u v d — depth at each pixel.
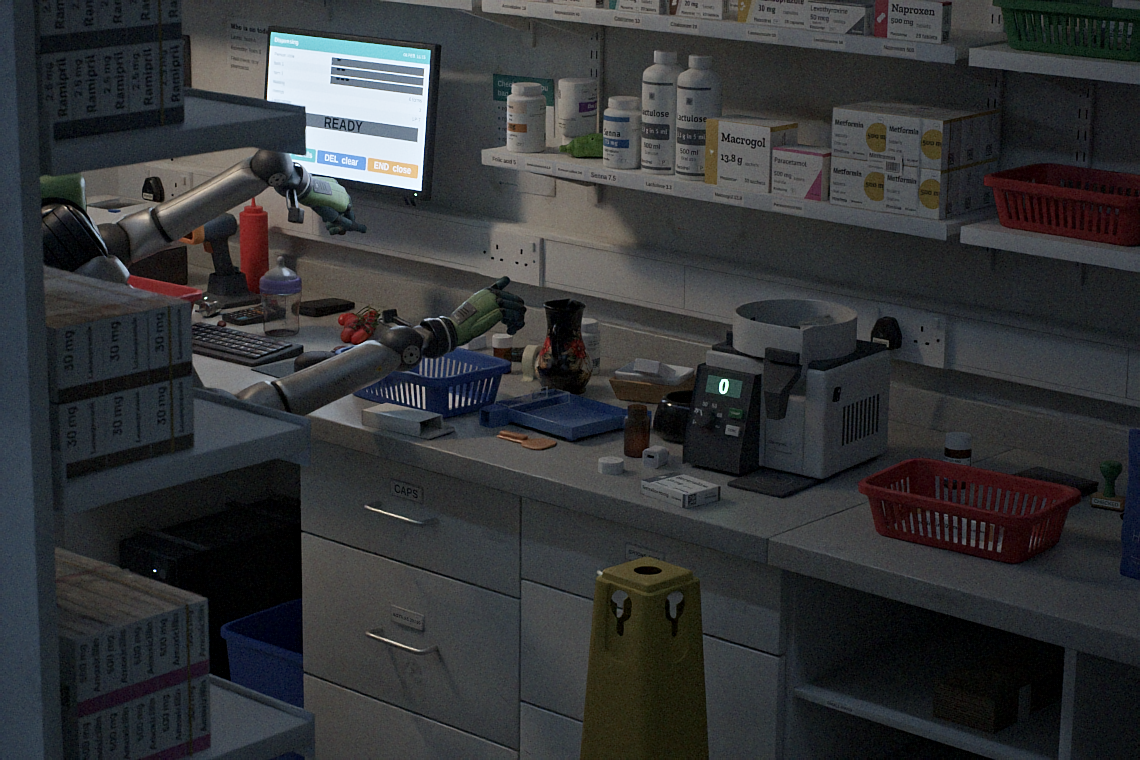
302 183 4.580
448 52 4.721
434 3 4.411
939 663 3.749
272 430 1.948
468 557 4.022
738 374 3.837
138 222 4.552
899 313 4.071
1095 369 3.857
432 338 4.086
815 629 3.665
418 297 4.857
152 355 1.855
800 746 3.687
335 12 4.906
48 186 3.906
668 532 3.679
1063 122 3.873
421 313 4.859
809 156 3.950
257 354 4.493
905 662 3.752
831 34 3.860
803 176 3.964
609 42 4.454
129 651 1.885
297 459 1.977
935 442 4.034
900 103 3.943
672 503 3.702
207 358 4.523
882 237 4.134
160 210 4.555
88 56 1.777
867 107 3.898
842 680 3.679
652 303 4.431
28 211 1.729
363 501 4.166
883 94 4.085
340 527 4.216
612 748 3.428
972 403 4.047
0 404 1.780
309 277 5.057
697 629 3.422
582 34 4.426
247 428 1.953
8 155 1.724
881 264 4.145
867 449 3.889
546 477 3.830
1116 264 3.598
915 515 3.516
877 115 3.845
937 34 3.755
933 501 3.478
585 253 4.516
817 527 3.603
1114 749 3.432
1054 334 3.894
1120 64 3.540
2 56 1.709
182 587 4.787
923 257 4.087
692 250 4.408
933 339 4.036
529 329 4.674
